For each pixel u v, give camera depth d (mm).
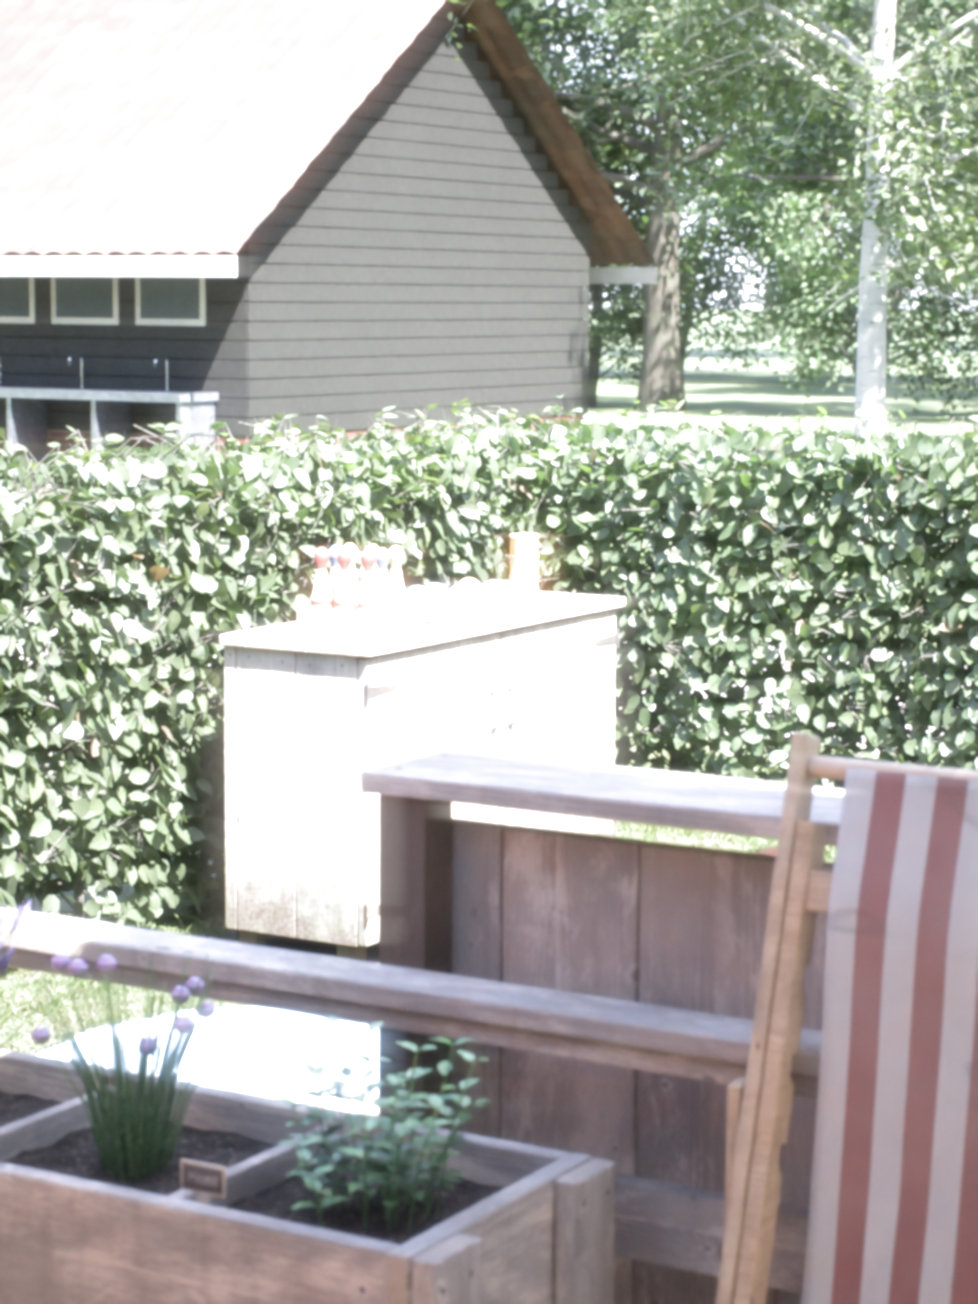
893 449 8904
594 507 9504
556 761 3572
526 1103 3515
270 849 7451
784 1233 3174
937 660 8806
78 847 7404
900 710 8961
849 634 8945
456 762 3560
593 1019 3234
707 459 9104
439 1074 3538
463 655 7655
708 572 9154
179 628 7804
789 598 9078
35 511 7073
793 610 9024
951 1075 2990
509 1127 3532
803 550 9065
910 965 3016
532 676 8000
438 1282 2856
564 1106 3487
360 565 8332
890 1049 3026
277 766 7410
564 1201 3118
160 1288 3035
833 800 3307
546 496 9479
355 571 8262
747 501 9129
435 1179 3131
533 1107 3511
